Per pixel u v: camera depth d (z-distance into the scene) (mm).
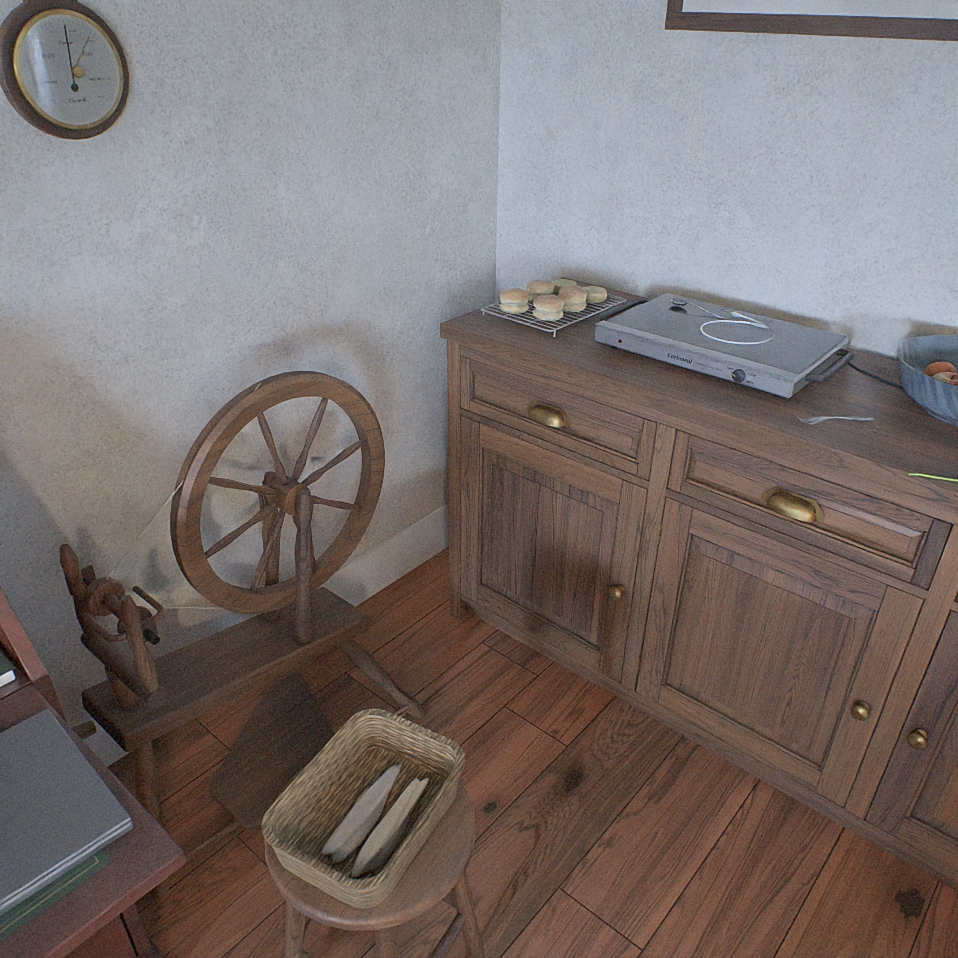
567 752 1882
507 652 2171
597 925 1525
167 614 1841
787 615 1550
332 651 2169
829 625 1497
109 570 1684
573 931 1515
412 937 1503
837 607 1474
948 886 1592
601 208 2015
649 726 1951
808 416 1433
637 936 1507
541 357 1672
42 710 984
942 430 1391
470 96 2004
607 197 1992
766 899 1570
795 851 1661
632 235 1987
